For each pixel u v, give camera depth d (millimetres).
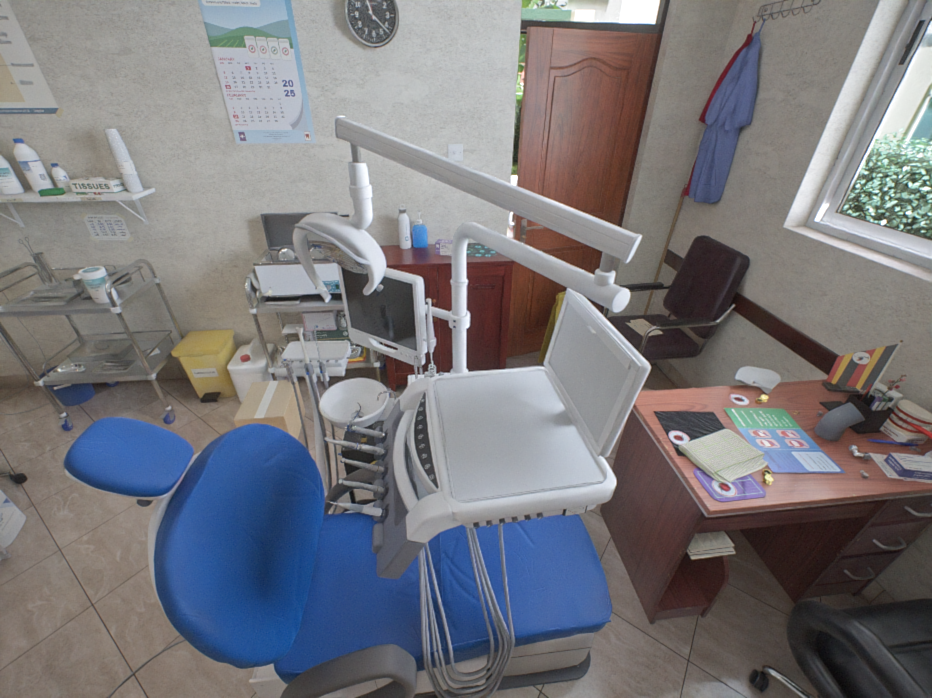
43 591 1702
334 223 1108
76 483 2166
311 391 1649
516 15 2048
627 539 1766
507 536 1362
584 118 2425
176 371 2919
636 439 1640
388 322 1499
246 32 1966
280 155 2266
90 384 2749
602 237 752
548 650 1348
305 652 1119
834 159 1855
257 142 2215
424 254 2451
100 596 1687
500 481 896
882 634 1107
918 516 1394
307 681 990
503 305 2535
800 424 1506
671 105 2441
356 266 1264
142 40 1941
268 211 2417
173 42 1957
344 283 1527
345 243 1132
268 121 2171
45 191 2067
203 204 2357
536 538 1363
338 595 1245
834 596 1710
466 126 2292
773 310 2091
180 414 2629
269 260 2425
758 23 2085
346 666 970
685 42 2276
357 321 1594
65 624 1598
